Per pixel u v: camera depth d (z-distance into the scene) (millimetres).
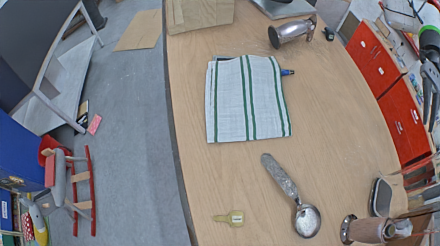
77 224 852
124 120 1295
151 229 974
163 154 1198
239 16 442
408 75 912
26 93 502
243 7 468
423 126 698
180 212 1041
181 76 341
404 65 955
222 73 331
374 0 1116
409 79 885
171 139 284
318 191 255
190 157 274
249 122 294
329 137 298
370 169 269
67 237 806
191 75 342
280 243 221
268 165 267
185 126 296
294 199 232
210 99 311
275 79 317
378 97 1366
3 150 344
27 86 478
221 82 323
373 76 1342
